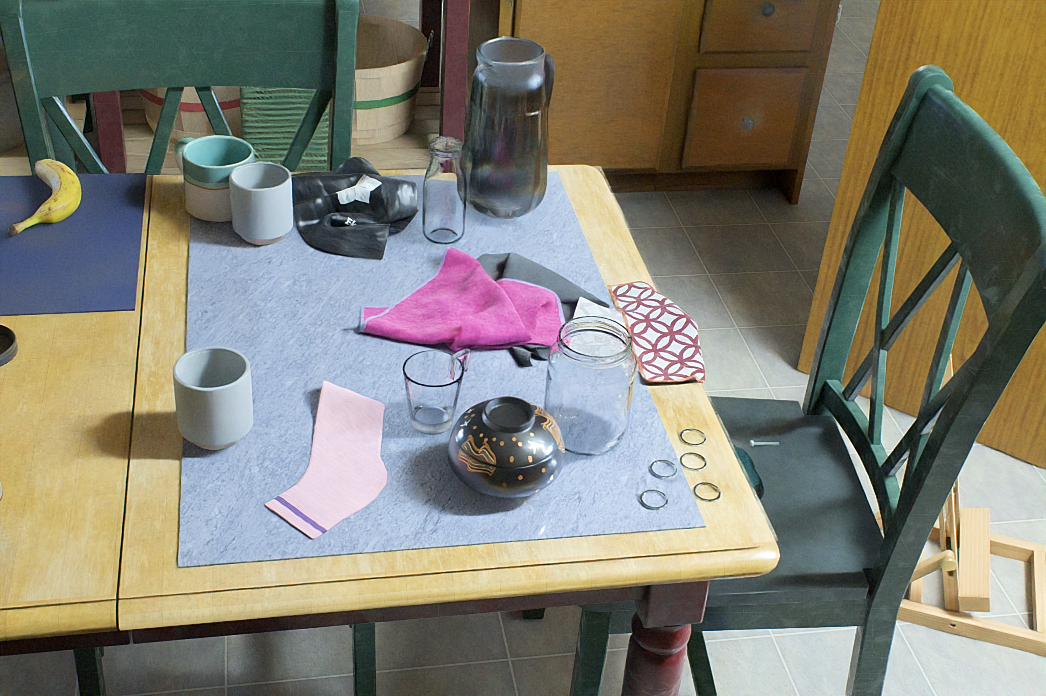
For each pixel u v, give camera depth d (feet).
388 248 5.978
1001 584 8.112
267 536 4.455
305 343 5.353
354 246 5.900
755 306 10.436
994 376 5.095
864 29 15.274
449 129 10.937
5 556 4.320
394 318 5.511
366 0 15.021
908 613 7.764
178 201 6.209
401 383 5.180
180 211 6.137
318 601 4.292
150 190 6.280
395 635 7.465
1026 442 9.006
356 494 4.638
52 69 6.243
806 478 6.412
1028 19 7.770
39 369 5.120
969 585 7.685
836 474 6.451
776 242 11.258
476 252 6.000
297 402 5.043
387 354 5.328
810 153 12.647
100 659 6.510
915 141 6.043
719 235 11.292
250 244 5.930
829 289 9.306
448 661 7.339
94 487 4.607
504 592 4.403
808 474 6.437
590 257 6.028
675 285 10.609
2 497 4.539
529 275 5.690
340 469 4.738
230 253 5.859
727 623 5.910
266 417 4.959
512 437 4.546
